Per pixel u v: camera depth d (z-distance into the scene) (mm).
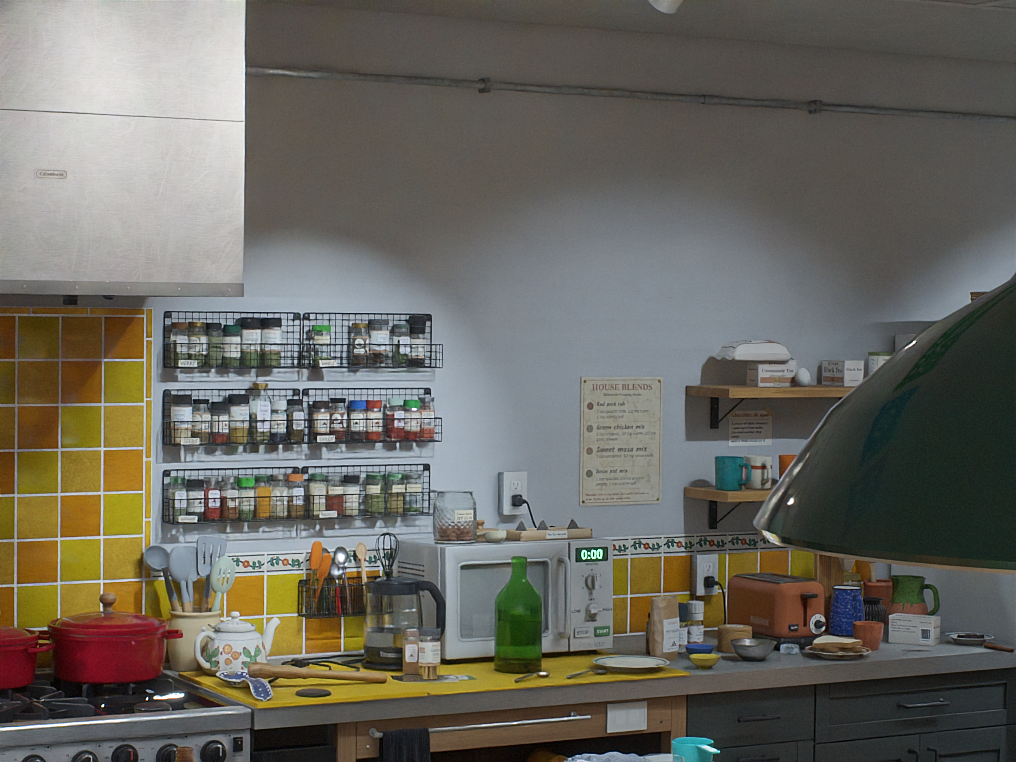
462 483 6367
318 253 6140
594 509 6572
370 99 6198
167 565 5917
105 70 5200
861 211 6988
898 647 6439
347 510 6145
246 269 6043
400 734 5485
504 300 6412
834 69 6923
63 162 5159
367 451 6226
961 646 6470
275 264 6082
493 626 6048
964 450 1053
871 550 1055
